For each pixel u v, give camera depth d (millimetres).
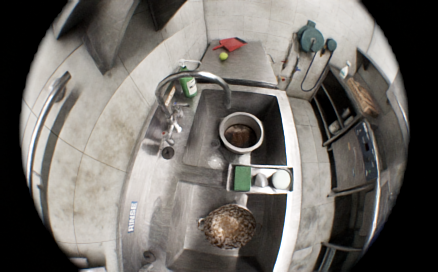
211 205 665
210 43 1158
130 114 369
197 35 899
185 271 262
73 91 132
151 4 262
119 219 257
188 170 497
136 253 250
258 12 813
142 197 399
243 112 832
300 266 486
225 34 1148
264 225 536
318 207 908
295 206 373
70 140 138
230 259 422
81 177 160
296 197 393
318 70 1194
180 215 500
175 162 520
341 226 604
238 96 762
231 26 1041
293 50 1104
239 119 878
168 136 504
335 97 1143
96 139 228
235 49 1021
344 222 616
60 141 105
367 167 436
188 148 593
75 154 151
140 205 377
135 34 280
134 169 368
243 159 804
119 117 317
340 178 839
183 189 546
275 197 520
